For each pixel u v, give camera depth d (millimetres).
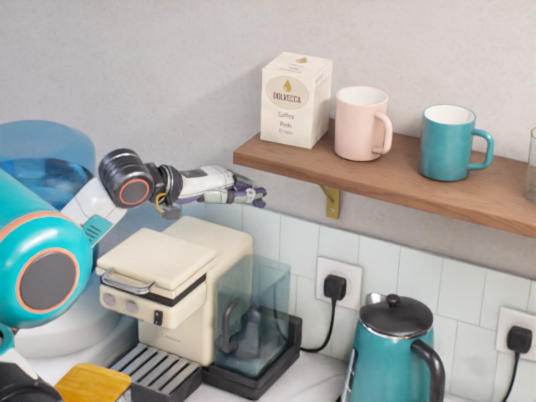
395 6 1902
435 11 1875
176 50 2123
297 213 2141
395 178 1832
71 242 1301
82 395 1826
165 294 1939
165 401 2029
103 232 1890
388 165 1872
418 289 2076
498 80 1872
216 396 2102
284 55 1944
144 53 2157
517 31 1828
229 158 2162
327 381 2152
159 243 2038
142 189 1860
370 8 1923
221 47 2078
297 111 1898
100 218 1869
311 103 1882
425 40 1902
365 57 1961
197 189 1925
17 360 1381
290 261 2176
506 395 2045
